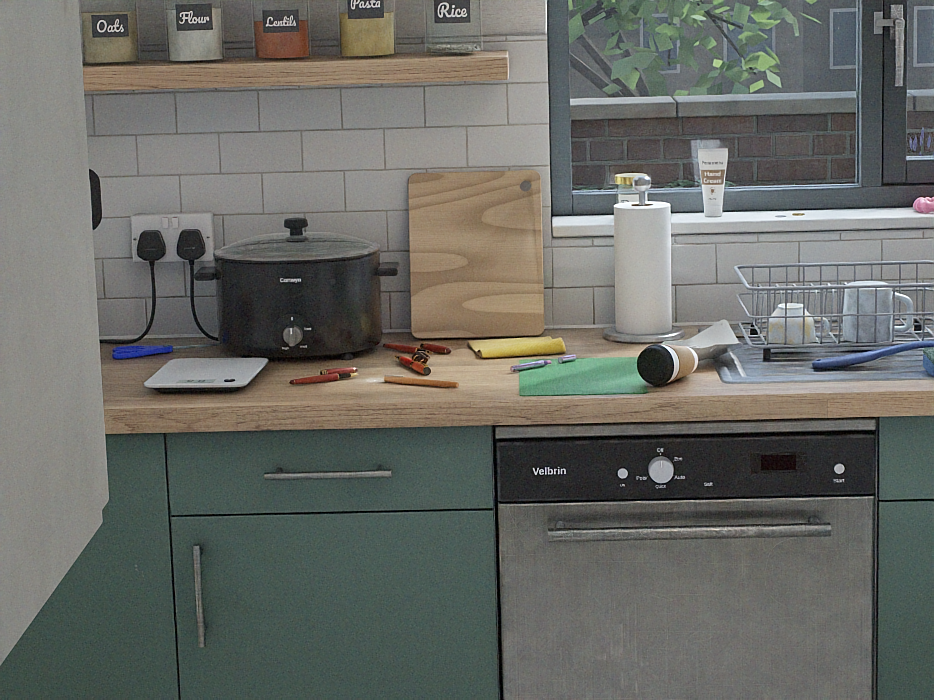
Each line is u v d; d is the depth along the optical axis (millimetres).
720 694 3421
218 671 3444
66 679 3452
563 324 3906
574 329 3892
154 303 3853
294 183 3868
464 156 3852
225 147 3859
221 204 3878
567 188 3985
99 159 3868
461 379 3475
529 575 3390
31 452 526
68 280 573
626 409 3308
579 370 3512
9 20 513
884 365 3498
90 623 3434
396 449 3369
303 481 3382
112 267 3904
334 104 3840
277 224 3883
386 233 3882
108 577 3418
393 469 3375
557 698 3428
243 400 3361
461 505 3383
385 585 3411
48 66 554
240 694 3451
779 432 3342
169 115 3850
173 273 3904
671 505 3364
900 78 3899
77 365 582
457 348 3741
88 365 596
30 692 3458
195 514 3396
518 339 3766
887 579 3391
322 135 3851
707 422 3341
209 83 3617
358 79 3610
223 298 3674
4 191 504
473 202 3836
